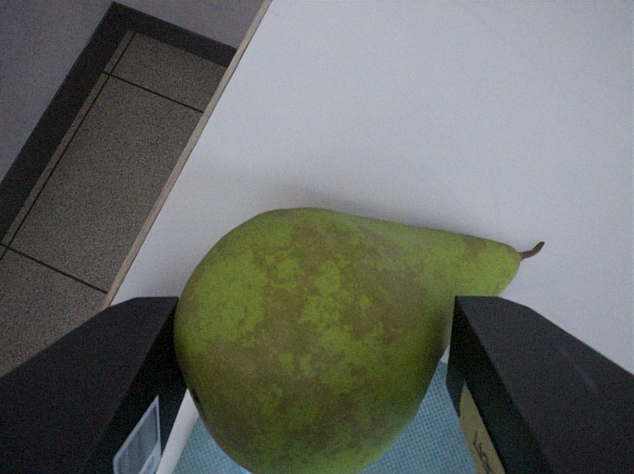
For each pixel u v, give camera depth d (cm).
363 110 16.6
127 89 112.4
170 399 10.9
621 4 17.5
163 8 101.8
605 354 14.7
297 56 17.1
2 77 87.8
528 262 15.3
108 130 110.0
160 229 15.6
